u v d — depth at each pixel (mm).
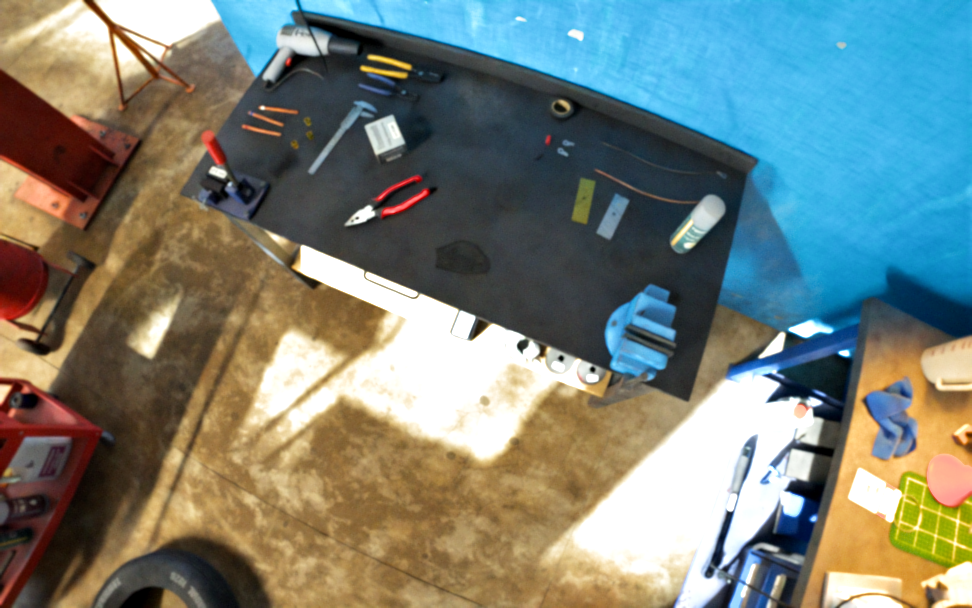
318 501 1711
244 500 1702
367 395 1817
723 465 1759
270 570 1636
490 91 1162
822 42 718
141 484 1699
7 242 1612
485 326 1627
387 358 1854
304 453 1756
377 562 1659
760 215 1278
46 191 2025
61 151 1801
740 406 1818
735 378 1820
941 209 910
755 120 972
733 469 1578
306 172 1100
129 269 1938
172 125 2139
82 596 1576
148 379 1812
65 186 1881
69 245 1968
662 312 934
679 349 1002
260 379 1825
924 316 1301
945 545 867
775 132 974
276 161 1108
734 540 1514
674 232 1070
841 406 1649
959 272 1055
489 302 1023
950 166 805
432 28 1113
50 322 1868
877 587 835
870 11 630
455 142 1121
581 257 1051
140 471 1713
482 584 1645
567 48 1021
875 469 914
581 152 1119
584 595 1636
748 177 1159
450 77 1173
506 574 1656
